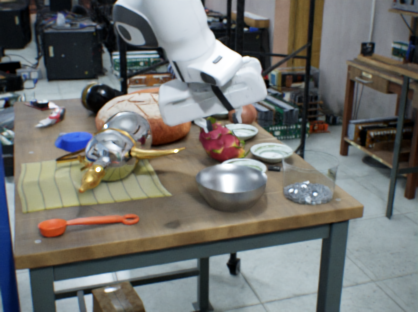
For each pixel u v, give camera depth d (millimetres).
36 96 5003
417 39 2565
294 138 4047
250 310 2140
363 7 4153
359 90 4305
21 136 1417
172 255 1005
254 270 2403
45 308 948
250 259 2486
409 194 3095
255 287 2284
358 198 3111
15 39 7083
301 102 4311
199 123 1084
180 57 946
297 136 4038
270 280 2334
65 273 948
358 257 2521
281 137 3992
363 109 4278
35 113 1607
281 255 2524
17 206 1045
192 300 2193
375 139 3479
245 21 5933
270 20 5730
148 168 1229
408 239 2685
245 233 1010
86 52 5534
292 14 5684
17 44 7110
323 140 4027
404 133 3533
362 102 4282
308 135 4077
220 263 2451
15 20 7013
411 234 2733
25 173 1189
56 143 1355
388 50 3915
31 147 1343
